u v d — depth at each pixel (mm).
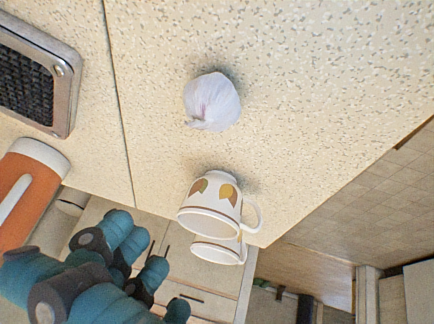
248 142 310
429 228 1778
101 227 125
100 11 222
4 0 236
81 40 251
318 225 2138
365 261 2482
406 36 180
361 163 291
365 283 2462
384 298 2330
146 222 1828
